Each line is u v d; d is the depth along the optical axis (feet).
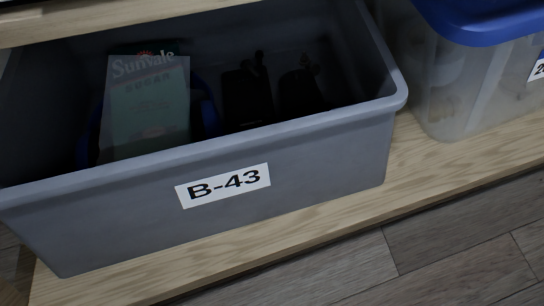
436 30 1.575
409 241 2.124
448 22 1.514
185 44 2.260
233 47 2.370
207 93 2.135
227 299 1.909
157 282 1.598
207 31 2.255
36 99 1.664
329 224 1.780
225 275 1.662
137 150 1.780
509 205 2.281
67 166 1.820
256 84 2.228
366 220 1.805
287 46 2.487
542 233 2.179
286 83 2.178
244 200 1.642
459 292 1.967
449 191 1.921
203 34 2.259
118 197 1.404
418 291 1.963
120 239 1.546
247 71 2.292
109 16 0.868
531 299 1.958
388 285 1.976
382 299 1.933
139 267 1.633
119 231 1.515
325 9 2.414
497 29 1.496
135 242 1.585
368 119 1.575
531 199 2.311
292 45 2.494
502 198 2.308
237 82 2.233
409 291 1.961
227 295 1.921
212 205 1.596
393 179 1.939
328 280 1.981
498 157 2.045
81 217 1.407
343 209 1.829
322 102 2.099
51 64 1.841
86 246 1.508
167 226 1.587
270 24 2.356
